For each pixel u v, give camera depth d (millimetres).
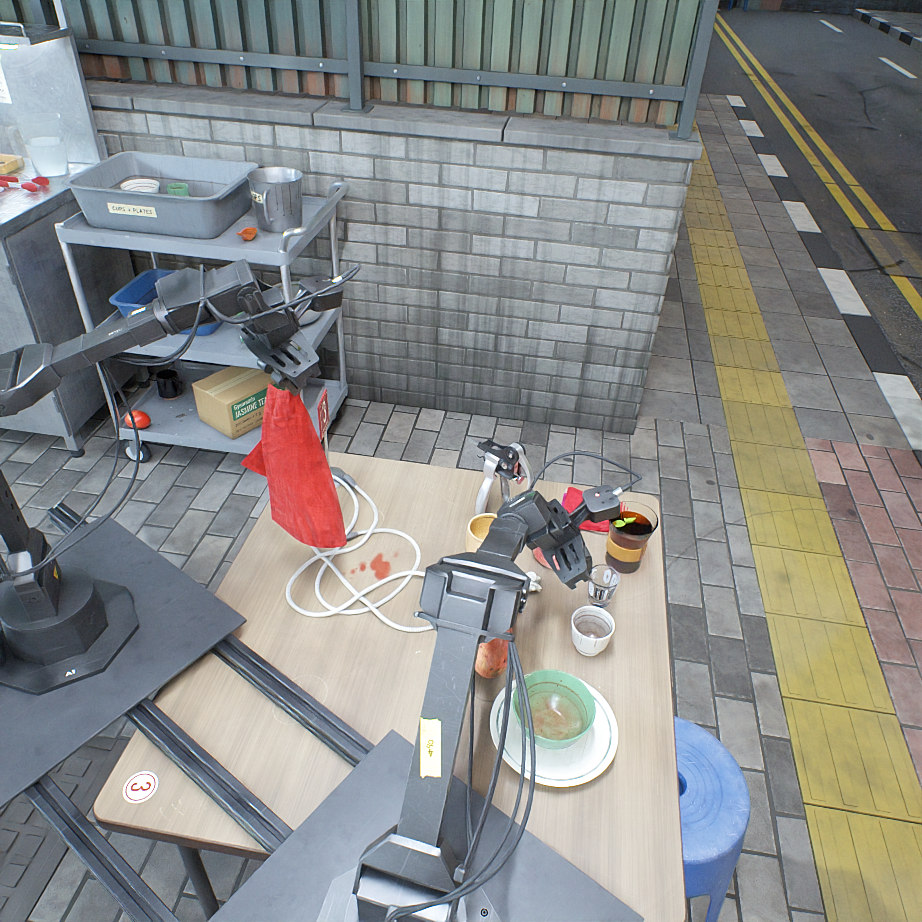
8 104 2493
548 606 1245
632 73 2313
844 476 2804
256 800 932
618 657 1168
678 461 2831
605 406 2894
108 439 2790
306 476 1131
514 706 1019
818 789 1804
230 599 1228
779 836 1712
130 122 2529
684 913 878
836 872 1651
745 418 3089
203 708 1066
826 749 1894
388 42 2352
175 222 2142
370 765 969
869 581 2368
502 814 925
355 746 1002
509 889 857
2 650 1063
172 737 1001
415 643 1173
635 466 2796
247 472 2669
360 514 1406
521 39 2289
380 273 2713
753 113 7500
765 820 1740
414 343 2866
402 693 1100
